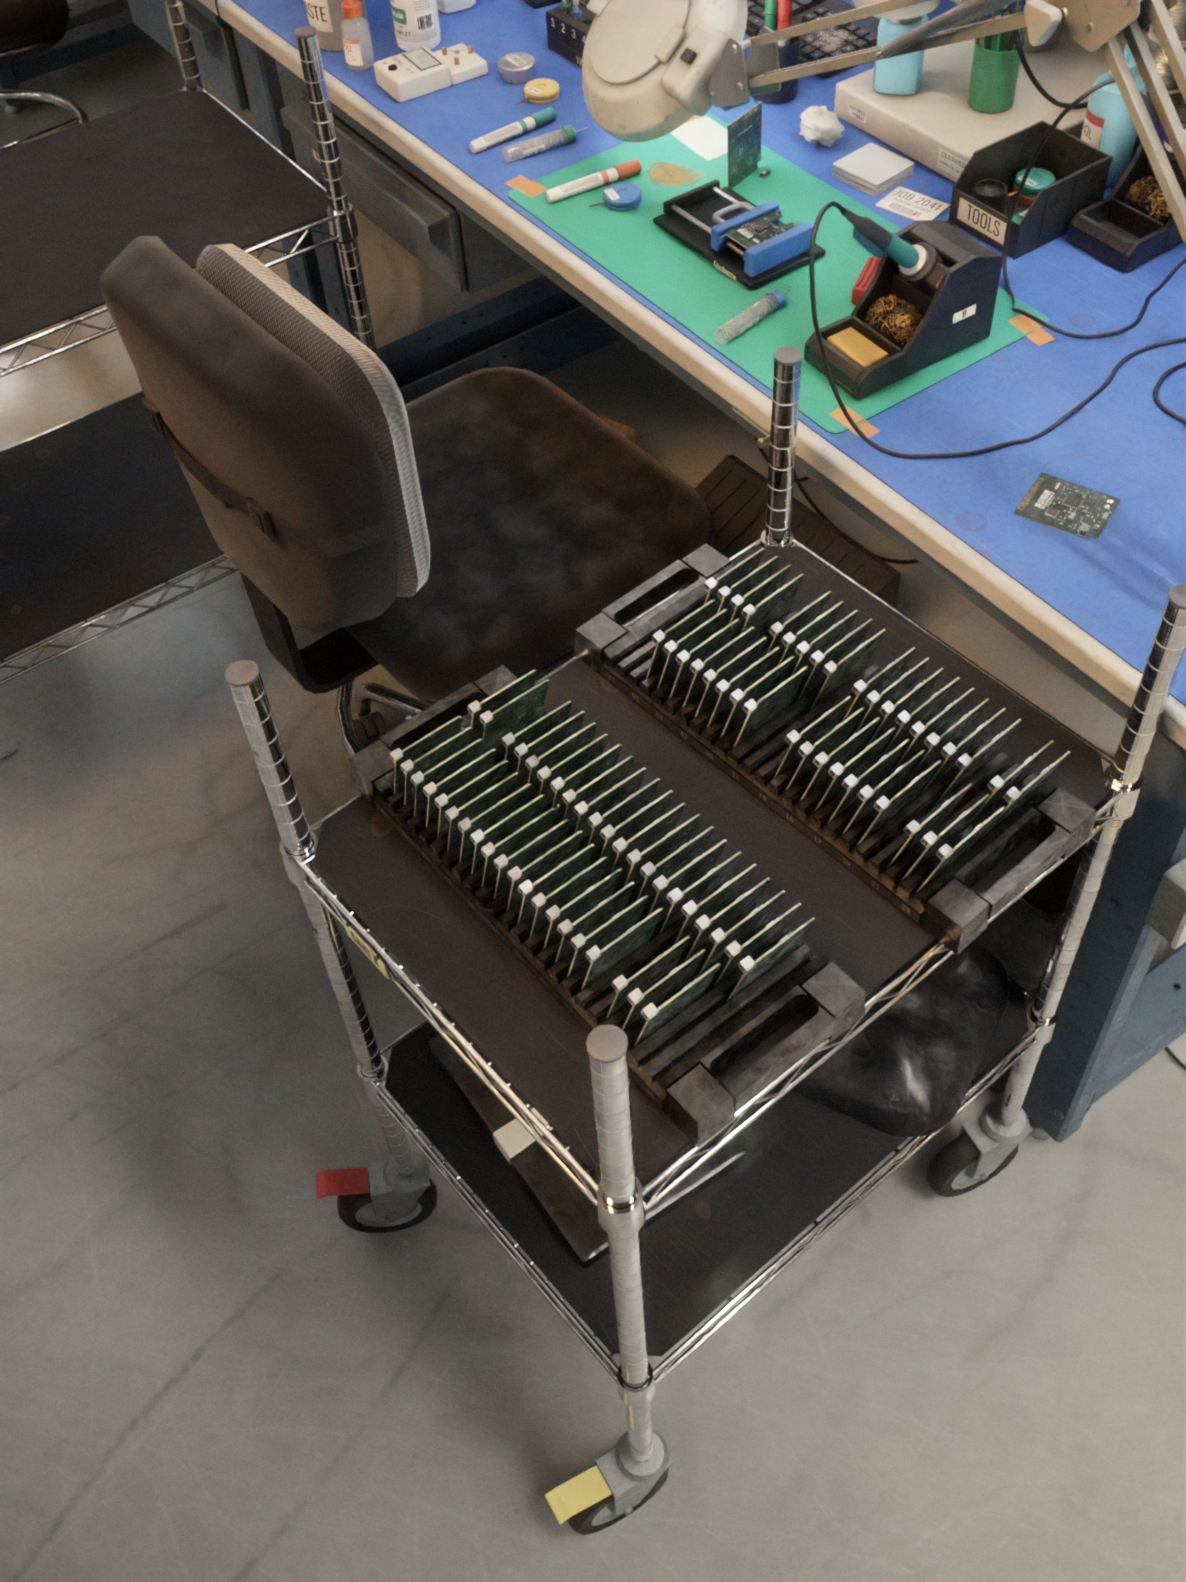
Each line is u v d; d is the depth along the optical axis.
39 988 2.199
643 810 1.223
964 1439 1.749
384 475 1.478
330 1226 1.949
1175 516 1.427
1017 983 1.677
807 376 1.586
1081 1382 1.783
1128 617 1.347
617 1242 1.163
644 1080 1.157
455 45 2.059
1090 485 1.460
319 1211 1.963
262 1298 1.894
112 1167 2.016
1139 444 1.495
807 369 1.594
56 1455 1.787
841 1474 1.732
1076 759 1.354
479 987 1.235
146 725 2.514
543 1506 1.726
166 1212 1.972
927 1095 1.554
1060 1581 1.653
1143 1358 1.797
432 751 1.273
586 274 1.736
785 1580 1.666
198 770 2.447
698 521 1.862
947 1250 1.890
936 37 1.345
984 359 1.593
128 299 1.513
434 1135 1.592
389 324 3.204
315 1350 1.850
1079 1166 1.951
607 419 2.966
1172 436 1.500
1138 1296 1.843
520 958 1.244
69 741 2.500
